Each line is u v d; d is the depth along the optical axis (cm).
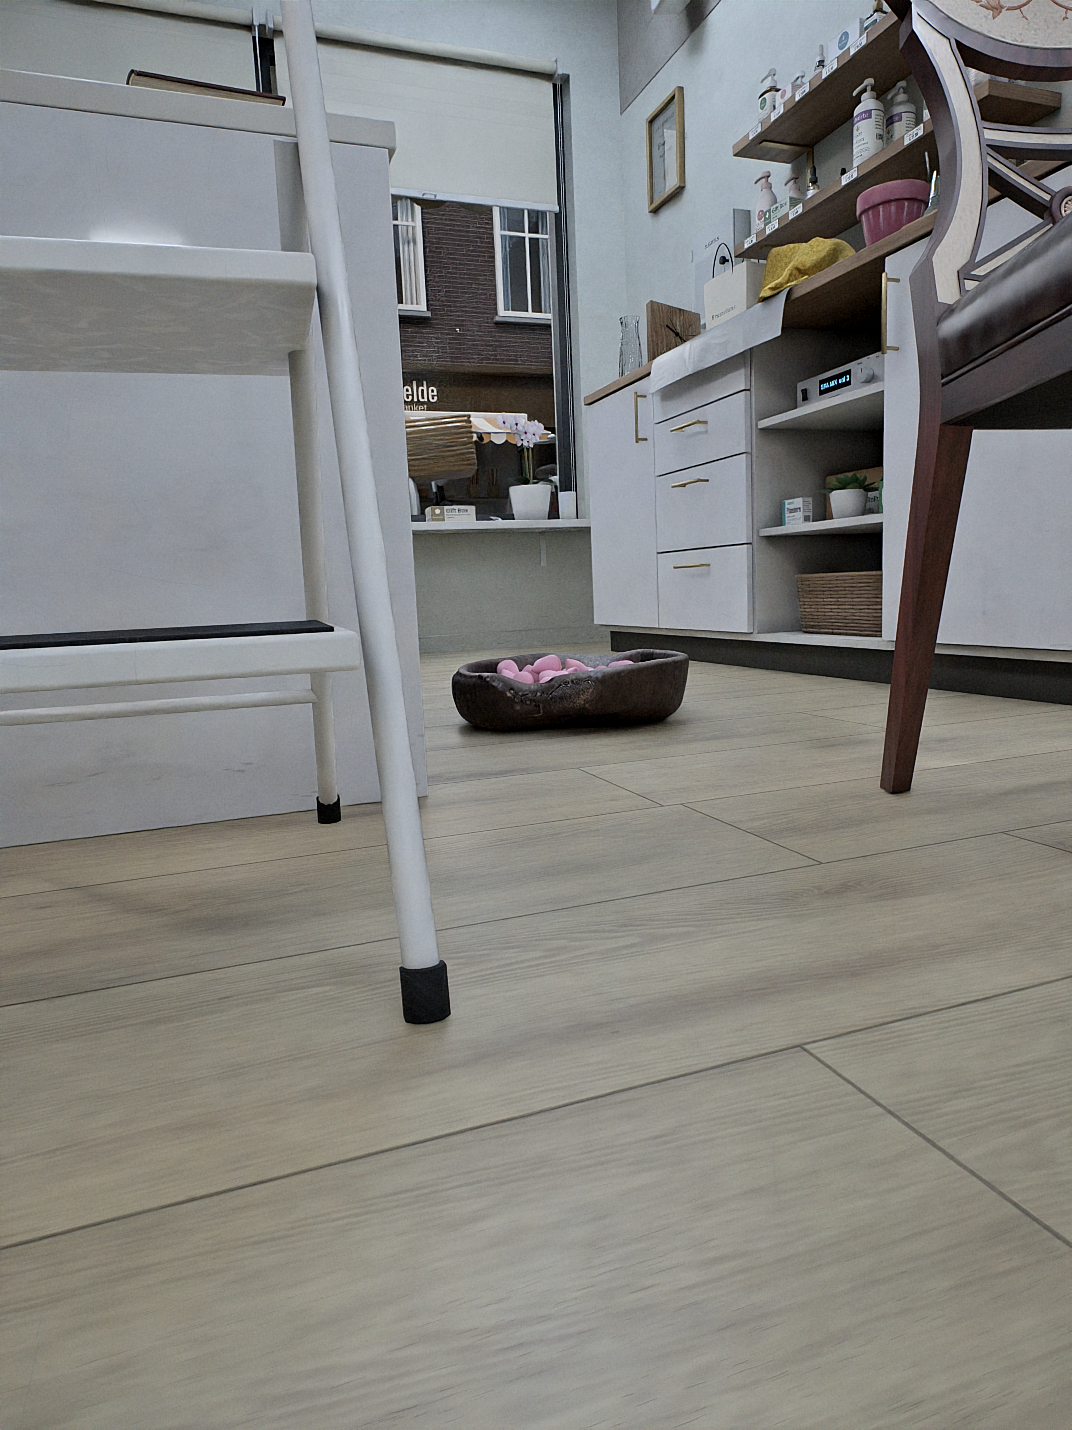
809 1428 26.5
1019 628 160.4
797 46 266.9
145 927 70.0
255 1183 38.7
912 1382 27.9
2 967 63.4
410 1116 43.2
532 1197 37.1
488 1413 27.4
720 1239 34.2
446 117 345.1
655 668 151.4
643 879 76.1
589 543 387.6
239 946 65.3
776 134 255.7
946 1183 36.8
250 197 96.2
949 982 54.7
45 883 82.4
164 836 97.1
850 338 239.3
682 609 271.2
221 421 97.7
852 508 215.3
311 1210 36.9
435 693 221.9
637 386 285.0
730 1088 44.4
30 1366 29.9
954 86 90.5
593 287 375.0
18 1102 45.9
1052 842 81.3
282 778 104.3
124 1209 37.5
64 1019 55.0
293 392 72.6
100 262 53.0
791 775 113.2
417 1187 38.0
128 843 94.9
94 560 95.0
